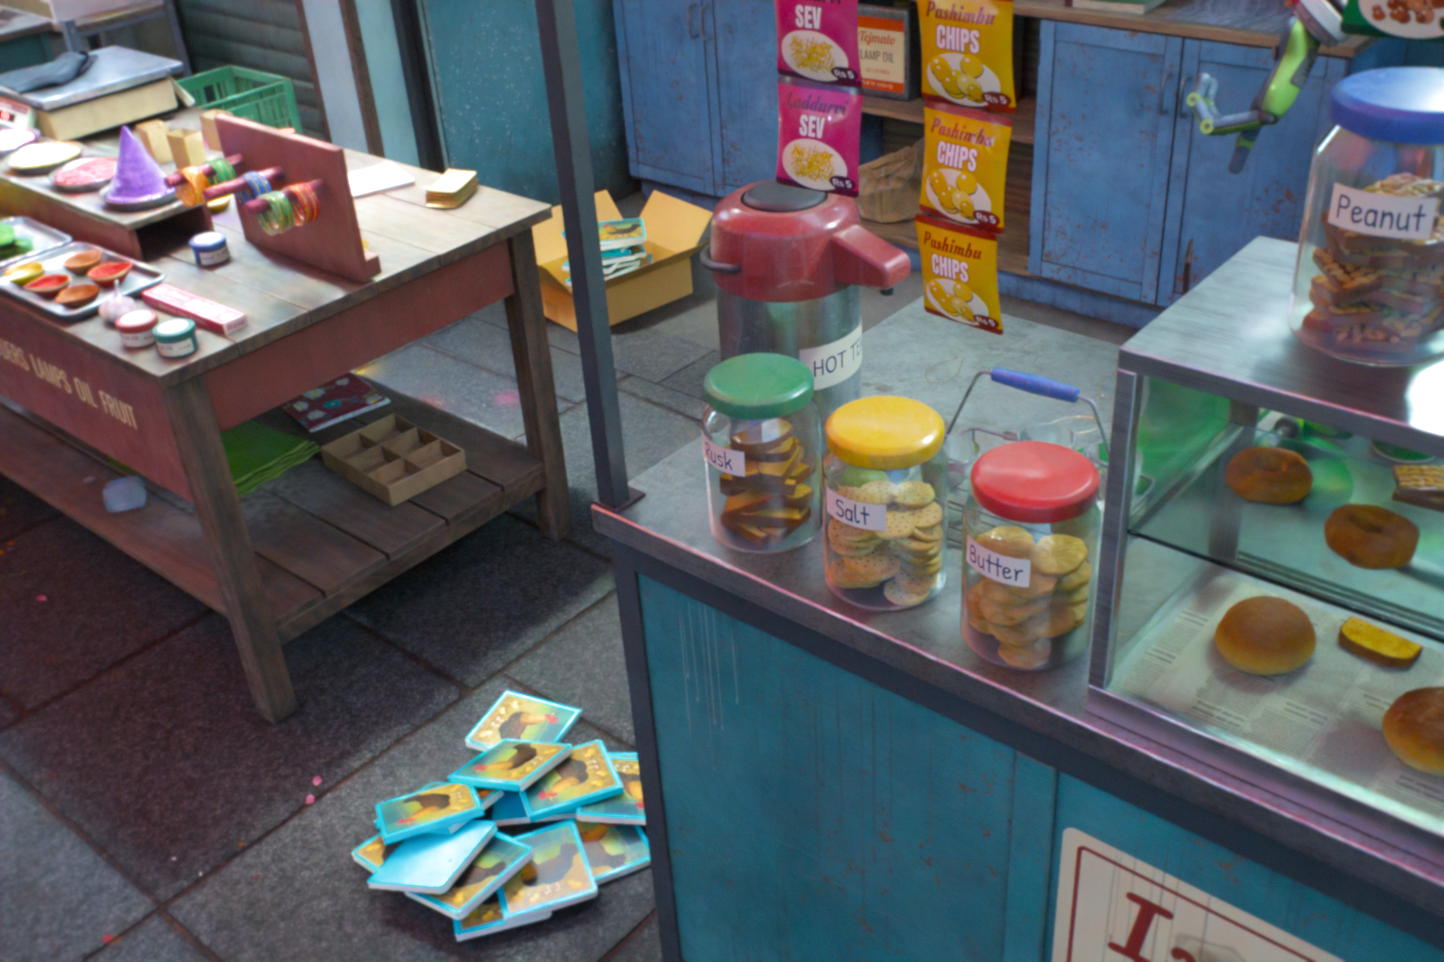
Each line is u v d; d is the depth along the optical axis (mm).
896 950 1571
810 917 1656
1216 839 1180
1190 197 3432
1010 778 1324
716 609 1500
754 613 1459
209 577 2654
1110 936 1329
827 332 1488
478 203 2717
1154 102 3386
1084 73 3471
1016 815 1329
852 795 1498
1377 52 3159
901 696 1375
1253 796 1127
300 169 2389
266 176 2405
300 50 4278
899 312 1919
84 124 3154
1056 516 1185
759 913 1728
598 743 2417
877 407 1333
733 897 1752
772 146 4232
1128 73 3397
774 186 1491
